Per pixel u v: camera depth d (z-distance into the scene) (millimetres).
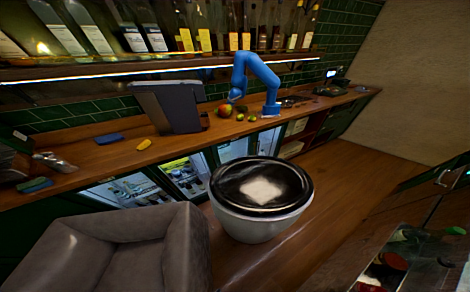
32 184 558
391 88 1721
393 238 592
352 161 2048
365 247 617
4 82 517
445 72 1402
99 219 662
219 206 480
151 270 682
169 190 1052
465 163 1194
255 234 590
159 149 793
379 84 1769
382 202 1412
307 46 1147
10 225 634
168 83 676
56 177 631
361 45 1667
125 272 673
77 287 578
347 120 2066
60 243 602
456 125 1562
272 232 578
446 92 1472
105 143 835
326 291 514
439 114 1595
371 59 1683
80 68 576
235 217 483
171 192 1083
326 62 1567
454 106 1492
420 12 1296
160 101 721
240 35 942
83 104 786
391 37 1489
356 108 1897
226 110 1055
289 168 579
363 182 1735
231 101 1068
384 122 1971
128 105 898
